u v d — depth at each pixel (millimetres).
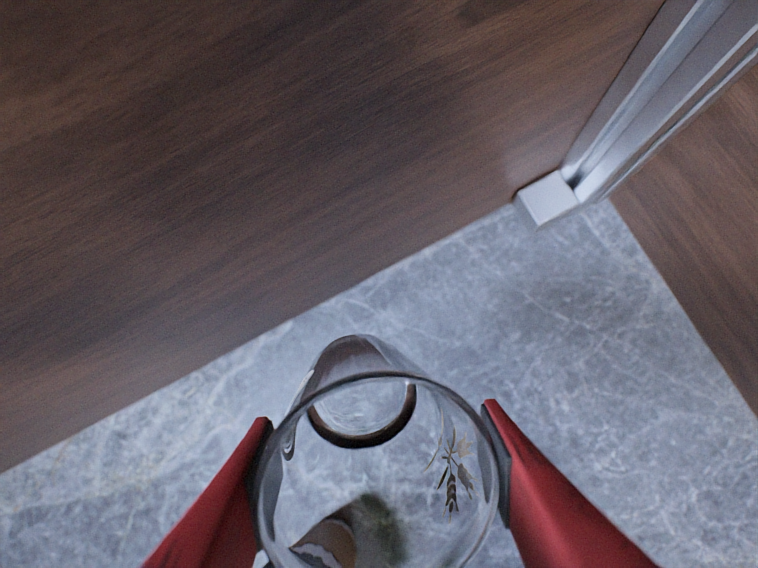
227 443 397
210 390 407
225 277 236
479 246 395
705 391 352
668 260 348
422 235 353
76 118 103
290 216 205
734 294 296
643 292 370
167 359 329
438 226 352
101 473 408
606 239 381
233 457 104
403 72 146
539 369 371
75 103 100
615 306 372
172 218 160
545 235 389
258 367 404
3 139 99
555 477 91
